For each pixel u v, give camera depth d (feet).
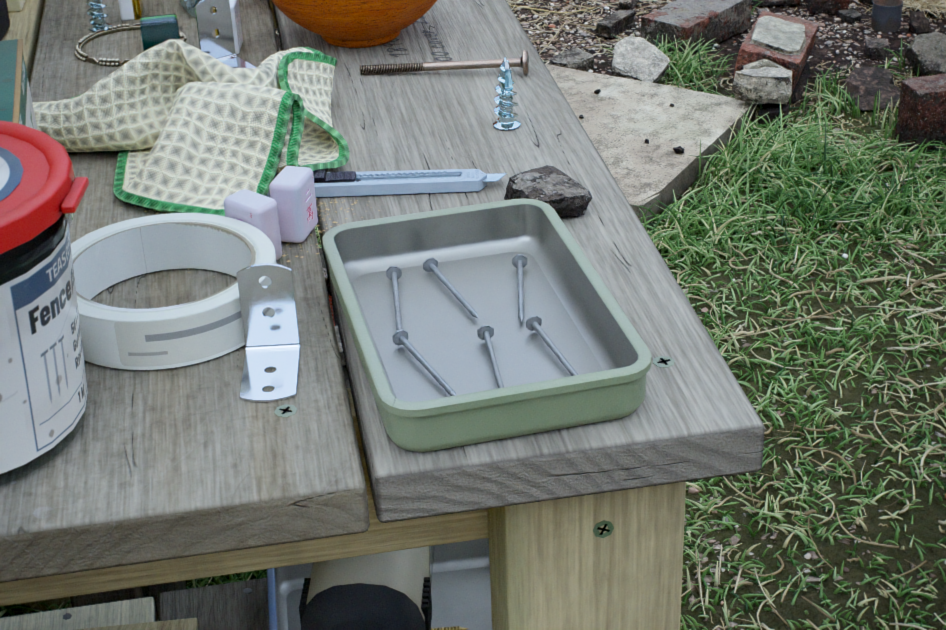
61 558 1.804
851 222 7.172
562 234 2.197
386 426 1.884
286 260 2.330
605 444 1.888
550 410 1.884
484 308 2.162
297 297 2.231
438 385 1.995
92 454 1.908
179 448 1.913
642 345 1.932
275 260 2.172
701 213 7.149
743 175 7.569
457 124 2.746
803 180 7.355
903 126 7.871
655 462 1.907
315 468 1.867
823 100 8.365
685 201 7.467
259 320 2.081
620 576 2.117
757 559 5.161
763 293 6.611
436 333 2.108
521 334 2.098
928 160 7.656
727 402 1.957
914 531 5.249
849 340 6.330
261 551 2.181
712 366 2.031
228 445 1.915
